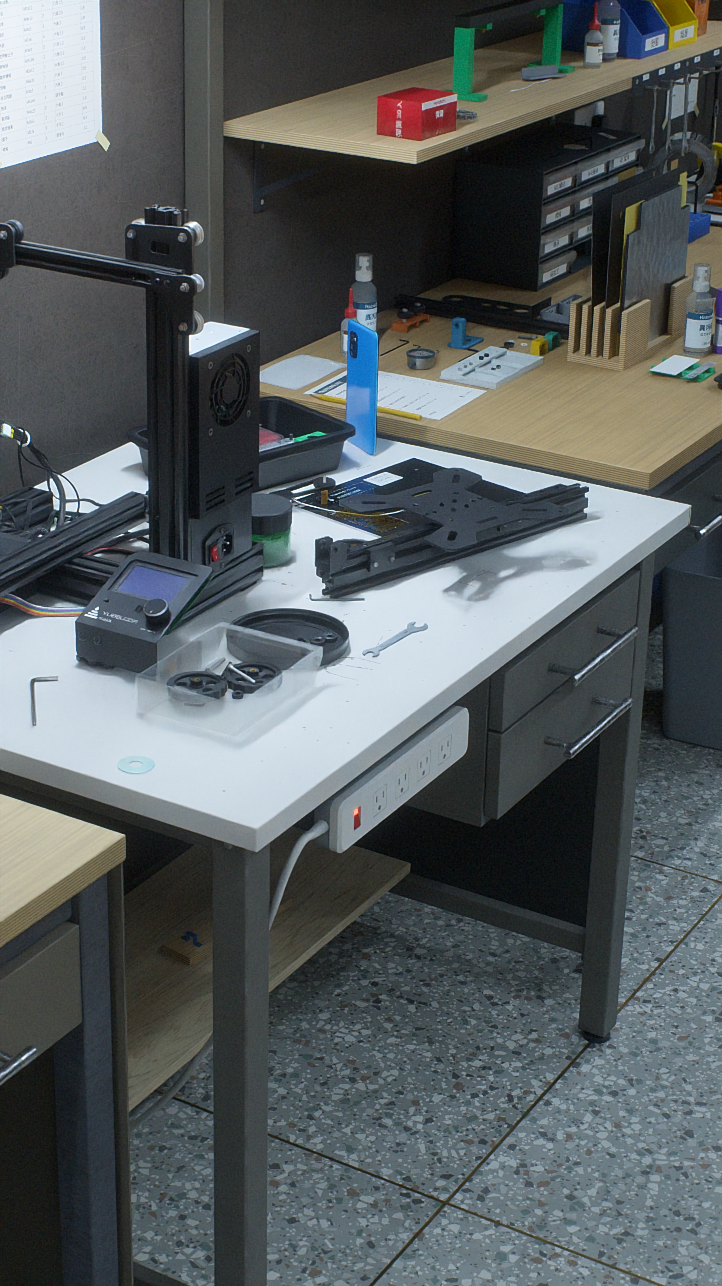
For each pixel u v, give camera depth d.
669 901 3.398
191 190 2.989
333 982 3.176
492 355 3.284
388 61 3.388
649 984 3.189
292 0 3.125
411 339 3.388
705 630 3.770
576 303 3.271
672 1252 2.660
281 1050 3.022
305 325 3.355
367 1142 2.843
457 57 3.206
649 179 3.368
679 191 3.331
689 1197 2.755
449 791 2.570
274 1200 2.734
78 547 2.469
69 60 2.732
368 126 3.039
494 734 2.513
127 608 2.294
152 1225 2.685
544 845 3.164
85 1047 2.041
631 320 3.250
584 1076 2.982
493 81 3.361
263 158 3.146
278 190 3.206
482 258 3.677
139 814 2.079
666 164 4.269
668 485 3.005
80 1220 2.128
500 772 2.528
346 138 2.965
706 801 3.691
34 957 1.936
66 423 2.898
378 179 3.443
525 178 3.587
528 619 2.445
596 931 2.984
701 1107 2.924
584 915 3.170
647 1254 2.656
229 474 2.396
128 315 2.961
